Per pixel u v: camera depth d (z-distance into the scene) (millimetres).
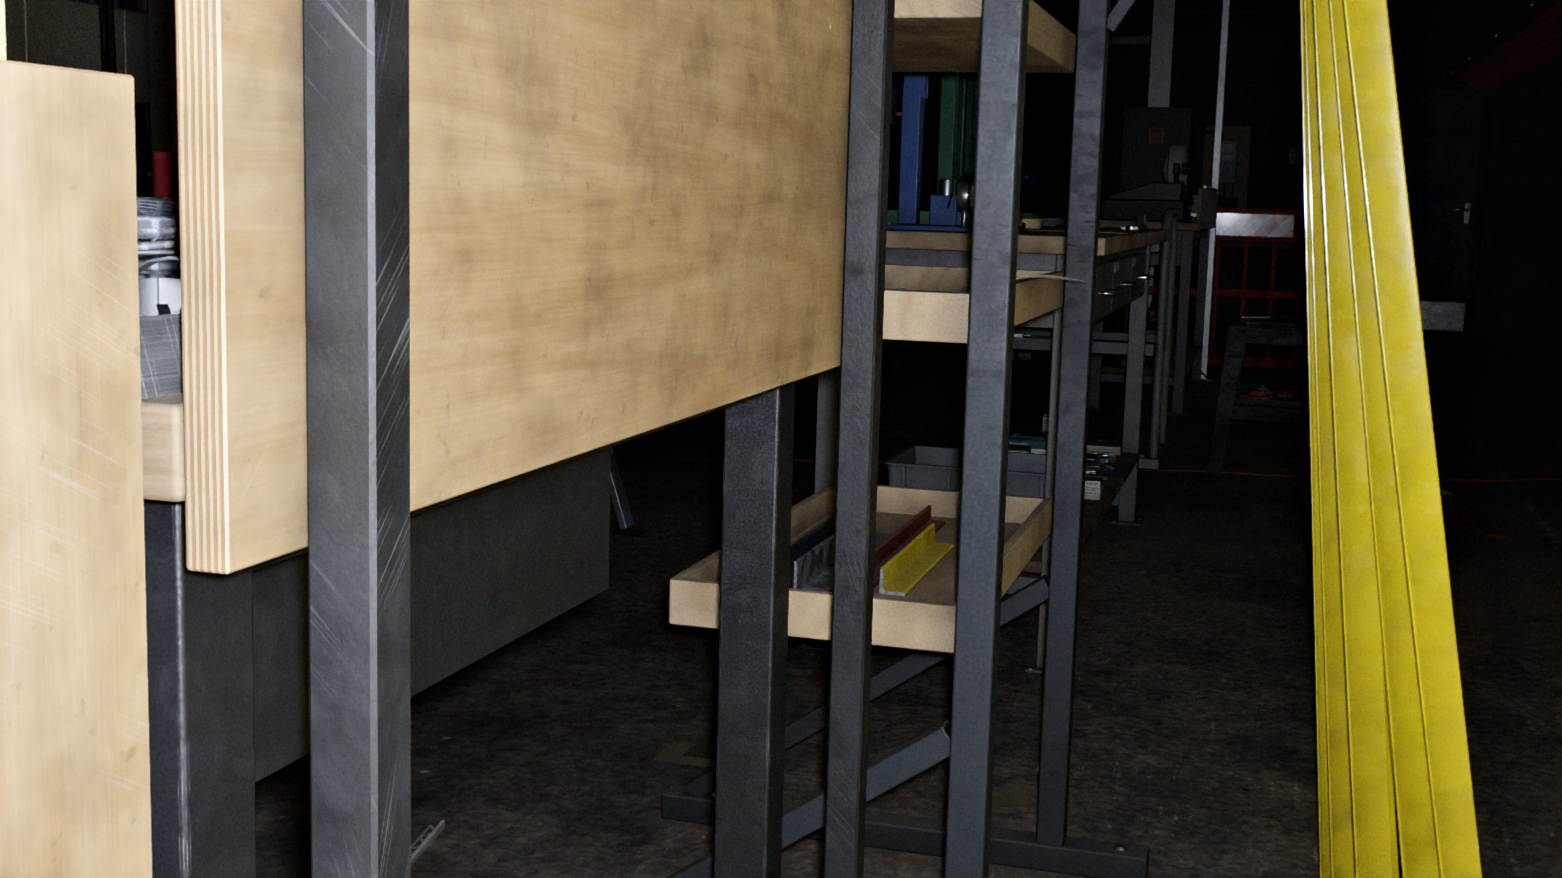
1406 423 1685
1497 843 2635
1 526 525
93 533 567
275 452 633
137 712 595
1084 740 3086
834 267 1399
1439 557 1692
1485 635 3946
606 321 935
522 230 825
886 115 1411
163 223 902
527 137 823
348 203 633
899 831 2529
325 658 660
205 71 587
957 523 2398
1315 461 2241
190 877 682
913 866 2478
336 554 653
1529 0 6690
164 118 3248
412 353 728
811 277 1333
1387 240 1670
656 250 1002
